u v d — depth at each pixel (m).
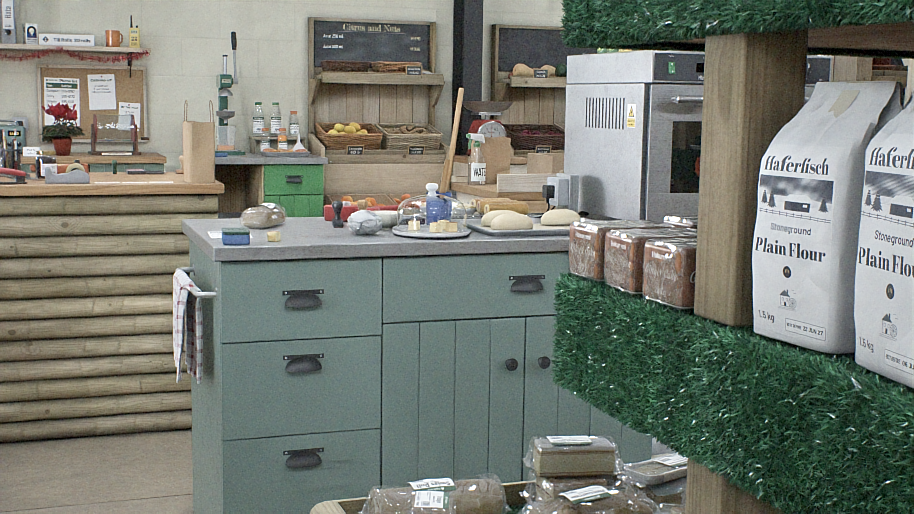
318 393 2.961
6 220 4.087
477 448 3.127
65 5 6.693
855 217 0.974
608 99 3.450
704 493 1.157
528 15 7.635
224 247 2.815
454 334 3.063
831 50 1.523
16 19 6.616
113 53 6.812
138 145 6.925
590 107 3.564
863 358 0.934
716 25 1.083
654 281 1.226
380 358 3.004
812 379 0.962
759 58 1.077
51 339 4.204
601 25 1.289
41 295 4.157
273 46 7.114
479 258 3.059
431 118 7.431
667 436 1.183
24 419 4.194
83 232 4.177
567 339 1.403
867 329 0.922
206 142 4.292
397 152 7.100
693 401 1.140
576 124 3.660
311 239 2.984
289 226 3.276
